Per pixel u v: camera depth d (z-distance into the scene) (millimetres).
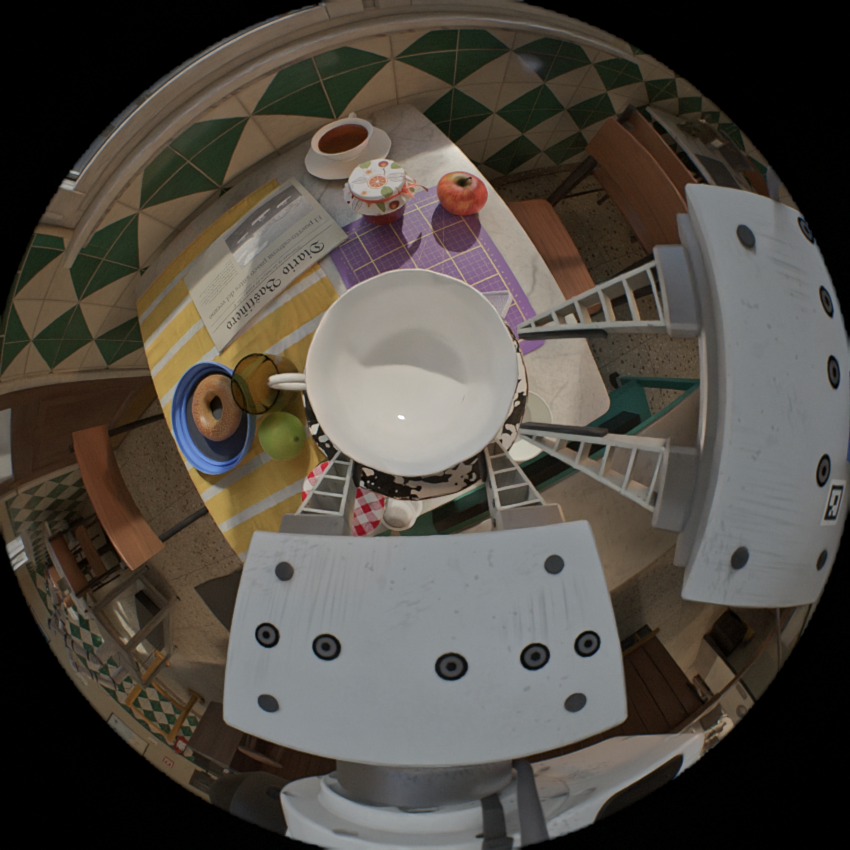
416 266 399
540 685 51
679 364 1124
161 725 968
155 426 1199
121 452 1228
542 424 105
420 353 161
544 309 407
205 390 393
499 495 121
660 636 1397
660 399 1151
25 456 298
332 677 55
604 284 76
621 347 1123
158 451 1218
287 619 67
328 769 1030
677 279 56
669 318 61
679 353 1116
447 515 910
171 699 1287
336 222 391
